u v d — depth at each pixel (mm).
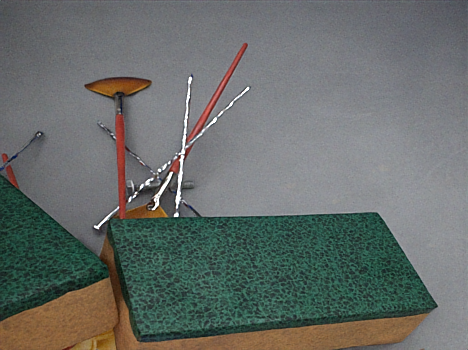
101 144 474
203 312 299
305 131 485
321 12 574
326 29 560
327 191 449
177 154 437
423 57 538
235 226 345
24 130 481
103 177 454
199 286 309
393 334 360
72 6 573
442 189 451
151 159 465
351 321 329
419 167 463
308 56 538
